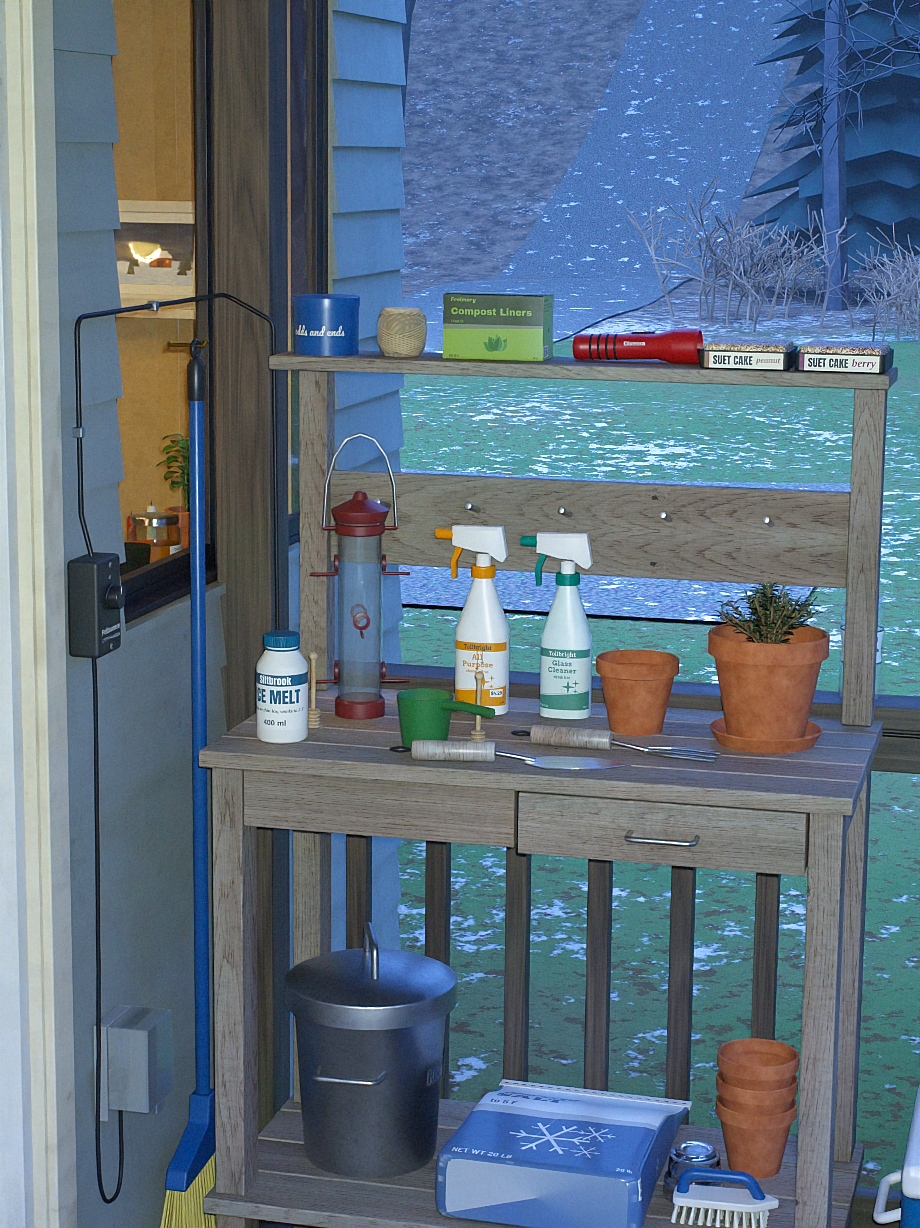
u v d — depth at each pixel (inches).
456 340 140.19
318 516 146.35
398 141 182.47
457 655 142.38
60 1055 128.23
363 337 176.39
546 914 266.34
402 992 139.10
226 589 150.87
